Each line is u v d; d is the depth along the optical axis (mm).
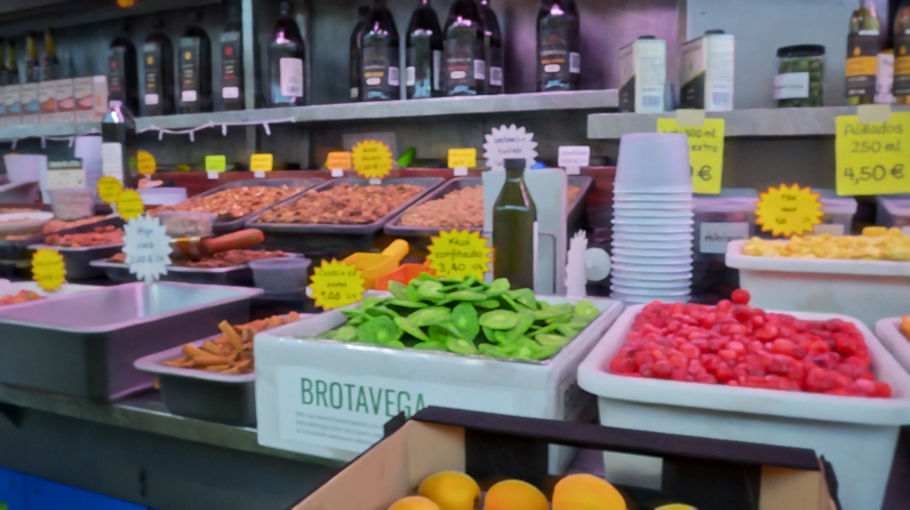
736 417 519
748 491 477
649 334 670
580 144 1891
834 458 497
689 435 492
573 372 635
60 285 1168
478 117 1965
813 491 433
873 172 1028
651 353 571
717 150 1113
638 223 960
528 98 1603
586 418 696
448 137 2026
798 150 1272
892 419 466
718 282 1085
